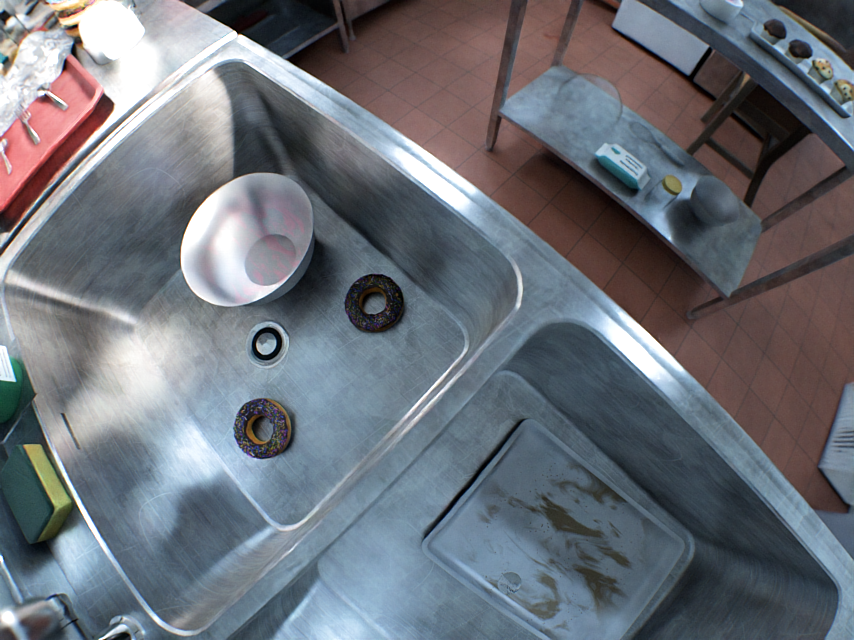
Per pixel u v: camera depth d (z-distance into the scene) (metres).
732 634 0.302
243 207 0.594
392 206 0.435
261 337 0.581
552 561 0.480
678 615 0.399
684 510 0.434
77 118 0.367
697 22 0.505
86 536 0.238
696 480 0.339
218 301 0.503
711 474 0.302
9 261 0.326
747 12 0.533
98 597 0.221
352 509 0.258
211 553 0.350
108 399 0.398
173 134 0.436
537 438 0.535
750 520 0.294
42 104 0.417
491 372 0.289
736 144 1.506
